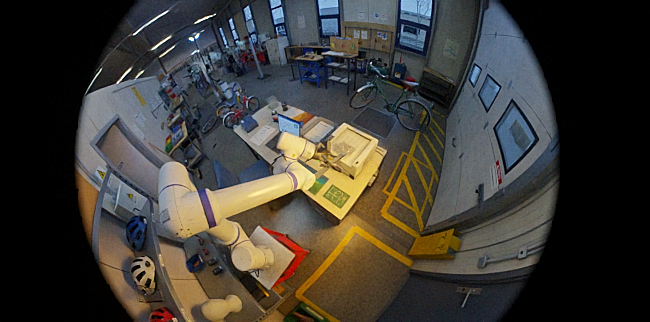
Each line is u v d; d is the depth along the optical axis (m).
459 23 1.042
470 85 1.307
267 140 1.502
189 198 0.278
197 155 2.310
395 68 3.141
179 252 0.694
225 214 0.360
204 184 2.156
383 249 1.365
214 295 0.565
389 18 2.342
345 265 1.324
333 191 1.086
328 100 3.184
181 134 1.804
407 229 1.445
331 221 1.549
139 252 0.238
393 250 1.333
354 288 1.143
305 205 1.810
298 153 0.733
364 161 1.054
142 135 1.009
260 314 0.524
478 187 0.687
